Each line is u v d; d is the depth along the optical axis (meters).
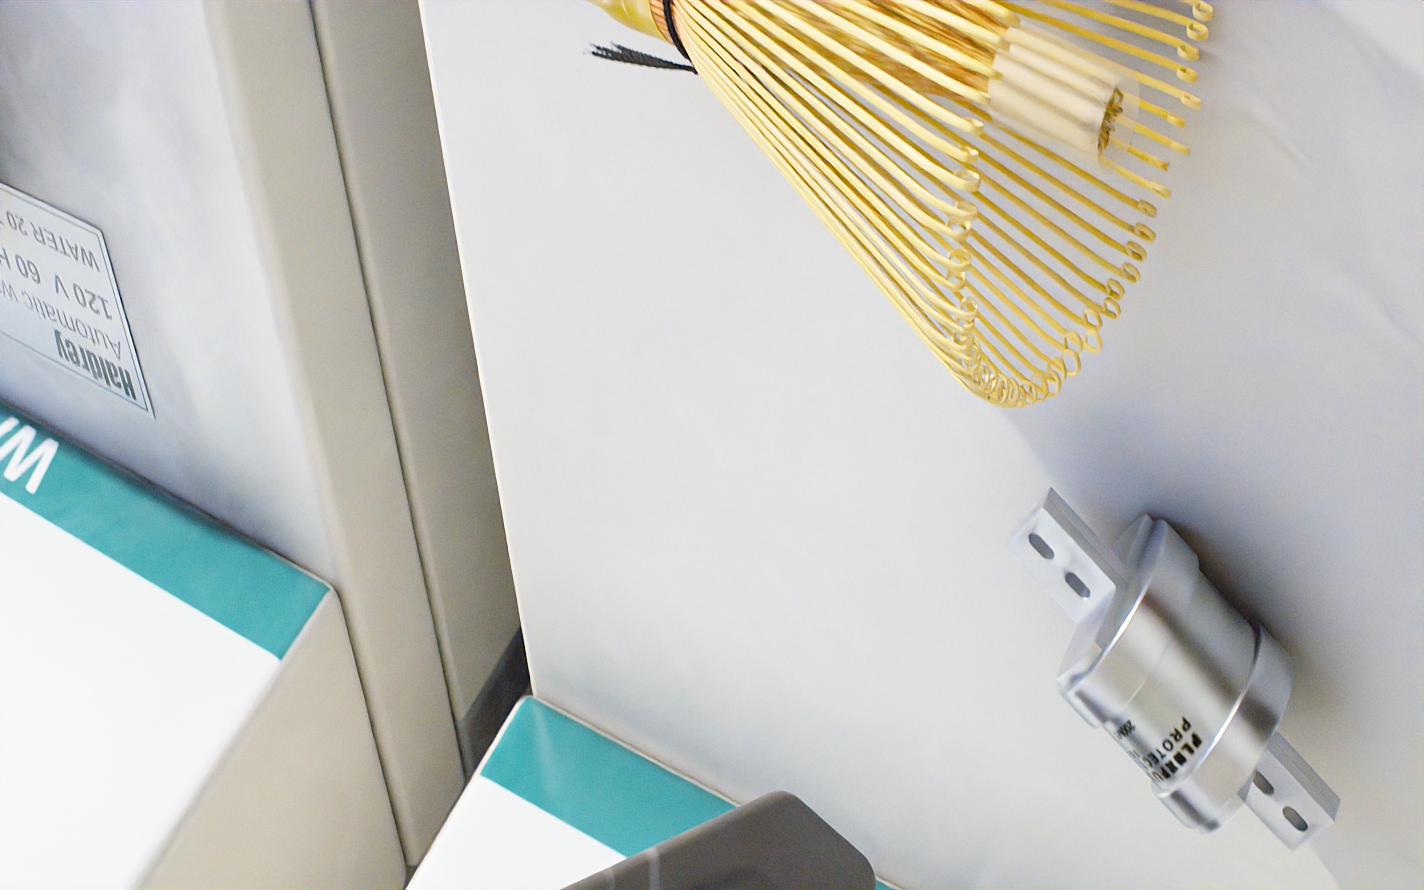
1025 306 0.320
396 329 0.485
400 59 0.459
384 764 0.533
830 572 0.384
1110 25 0.282
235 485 0.495
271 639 0.480
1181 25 0.275
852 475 0.365
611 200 0.360
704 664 0.424
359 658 0.508
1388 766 0.330
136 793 0.456
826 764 0.419
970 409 0.339
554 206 0.370
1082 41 0.286
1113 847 0.382
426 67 0.469
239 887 0.478
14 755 0.465
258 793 0.476
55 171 0.462
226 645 0.480
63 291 0.490
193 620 0.486
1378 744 0.328
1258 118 0.276
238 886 0.478
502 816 0.445
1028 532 0.322
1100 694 0.314
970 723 0.385
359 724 0.512
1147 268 0.302
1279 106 0.273
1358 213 0.275
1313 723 0.334
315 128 0.435
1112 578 0.318
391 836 0.541
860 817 0.423
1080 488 0.335
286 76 0.421
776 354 0.359
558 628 0.447
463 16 0.355
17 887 0.443
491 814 0.445
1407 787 0.330
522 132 0.363
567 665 0.454
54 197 0.469
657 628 0.426
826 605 0.390
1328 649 0.323
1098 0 0.280
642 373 0.382
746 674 0.417
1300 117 0.272
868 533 0.371
